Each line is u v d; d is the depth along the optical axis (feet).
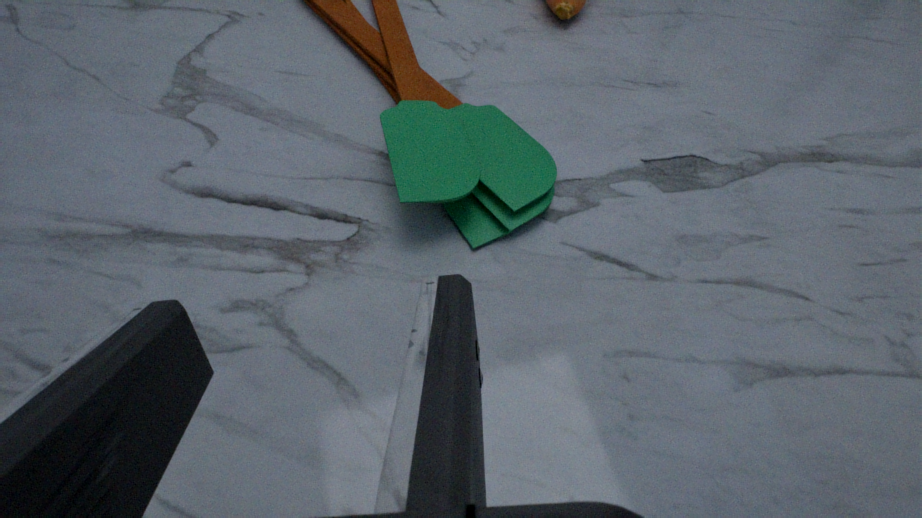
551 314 0.842
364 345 0.798
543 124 1.091
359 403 0.748
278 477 0.689
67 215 0.908
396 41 1.130
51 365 0.760
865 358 0.824
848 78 1.220
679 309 0.858
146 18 1.230
